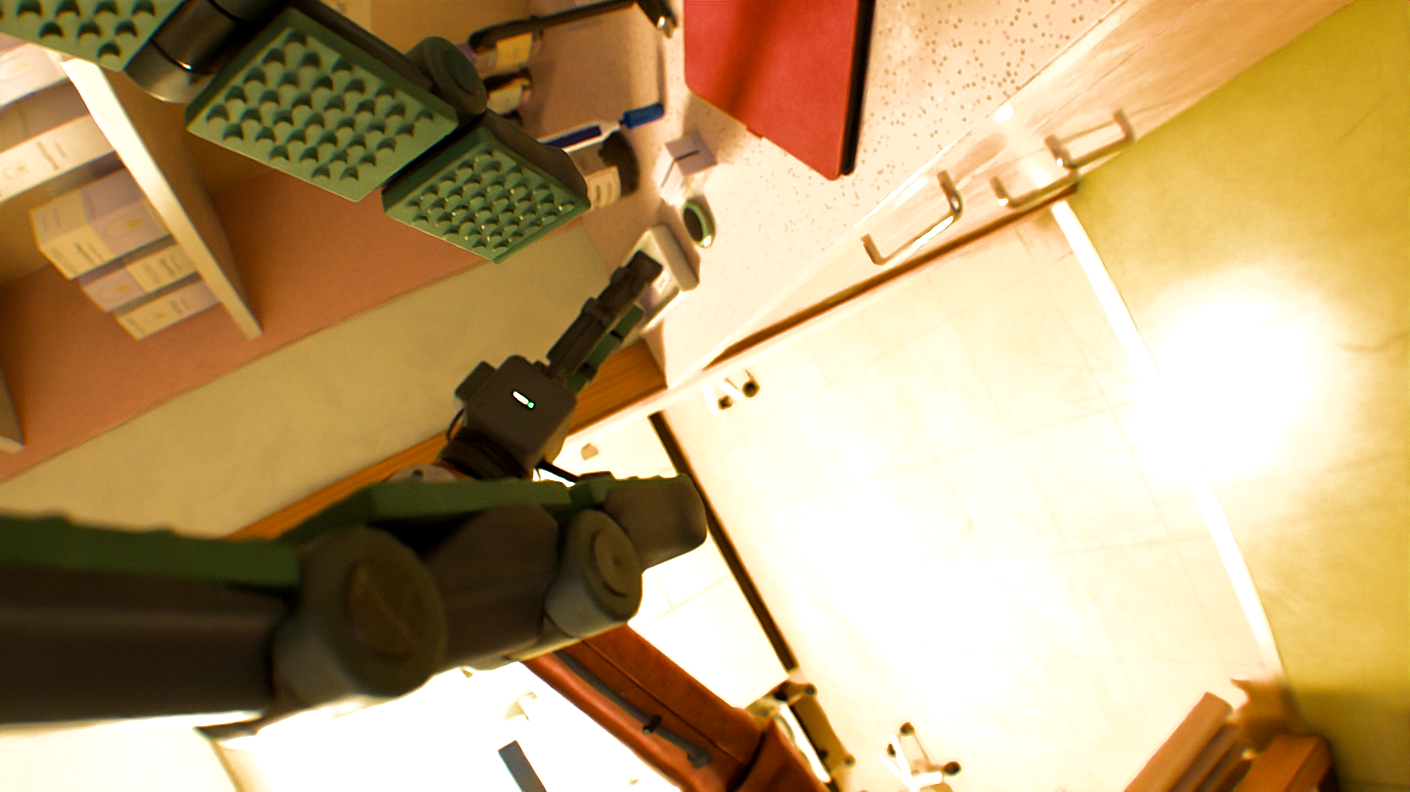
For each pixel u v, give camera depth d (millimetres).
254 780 2959
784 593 3298
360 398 836
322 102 99
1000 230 1255
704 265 743
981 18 368
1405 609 1028
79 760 1819
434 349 877
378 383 847
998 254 1533
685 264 762
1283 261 1028
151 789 2166
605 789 3483
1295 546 1188
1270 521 1218
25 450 673
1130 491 1485
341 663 57
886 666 2772
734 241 677
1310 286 1005
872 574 2566
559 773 3109
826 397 2338
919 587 2346
